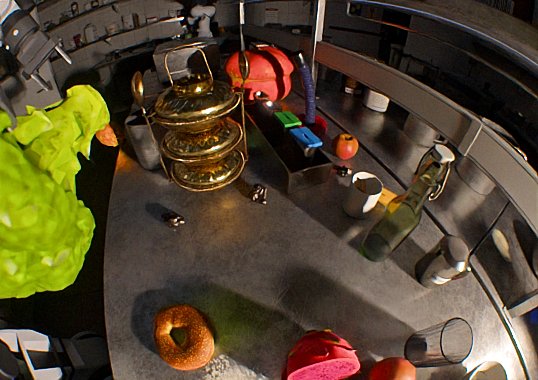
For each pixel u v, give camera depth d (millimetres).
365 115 743
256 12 2627
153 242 377
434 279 282
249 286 328
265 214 428
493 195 465
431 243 370
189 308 279
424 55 2327
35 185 53
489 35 150
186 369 221
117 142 576
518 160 208
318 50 666
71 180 117
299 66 492
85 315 946
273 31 904
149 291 312
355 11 4000
